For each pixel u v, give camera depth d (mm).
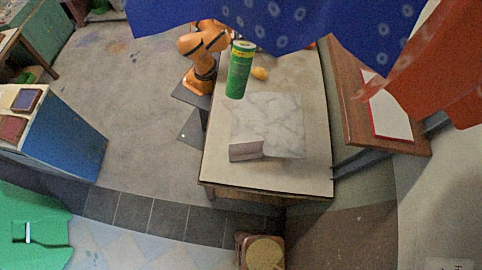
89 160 1598
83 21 2549
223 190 1383
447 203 286
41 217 1208
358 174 671
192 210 1578
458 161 272
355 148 713
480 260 155
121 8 2461
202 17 215
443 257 255
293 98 1004
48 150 1148
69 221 1574
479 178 209
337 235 731
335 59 466
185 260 1433
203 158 905
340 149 828
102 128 1914
